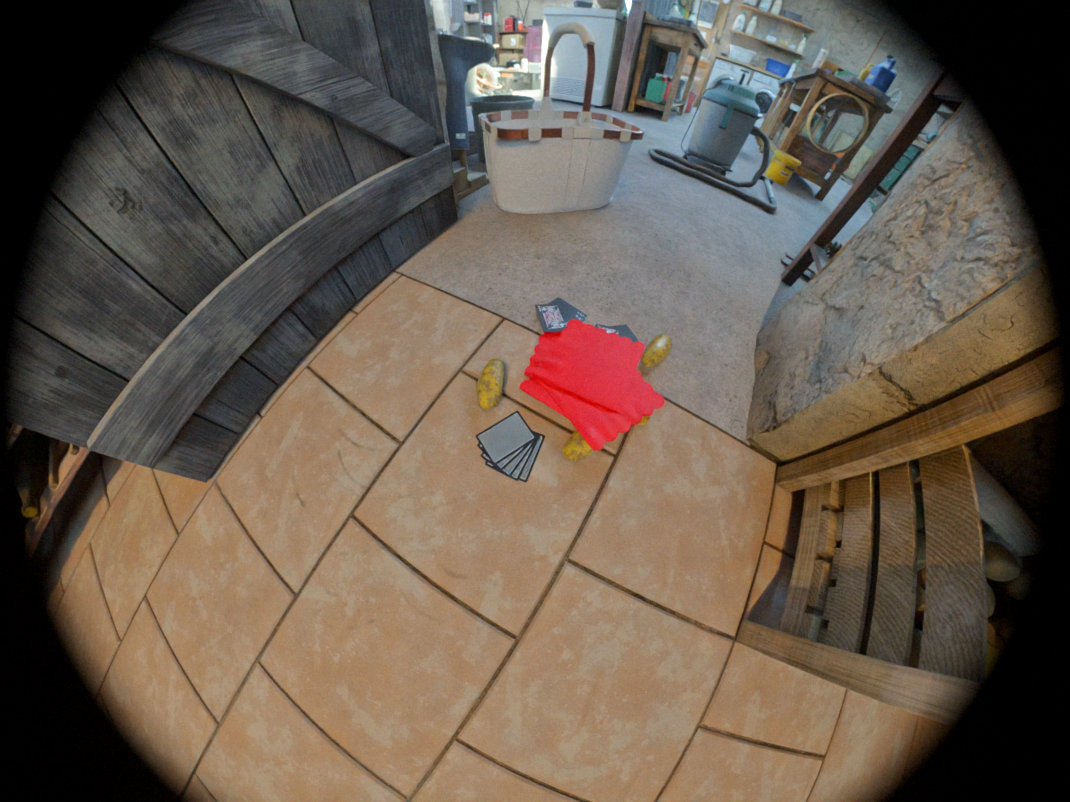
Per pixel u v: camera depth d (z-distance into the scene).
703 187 1.062
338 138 0.340
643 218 0.825
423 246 0.700
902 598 0.155
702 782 0.205
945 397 0.168
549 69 0.554
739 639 0.303
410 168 0.486
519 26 2.984
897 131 0.261
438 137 0.514
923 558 0.169
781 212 1.072
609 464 0.445
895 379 0.207
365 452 0.434
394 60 0.314
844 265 0.330
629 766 0.228
